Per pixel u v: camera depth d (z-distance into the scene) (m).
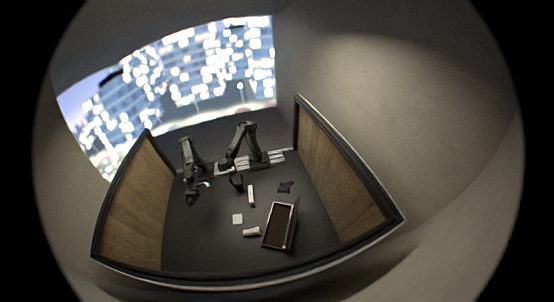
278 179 1.189
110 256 0.256
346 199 0.680
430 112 0.445
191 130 3.281
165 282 0.209
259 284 0.245
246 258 0.736
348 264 0.854
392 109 0.698
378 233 0.309
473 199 0.145
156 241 0.691
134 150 0.688
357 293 0.241
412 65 0.451
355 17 0.639
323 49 1.176
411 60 0.443
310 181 1.158
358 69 0.866
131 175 0.646
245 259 0.731
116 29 0.406
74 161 0.313
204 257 0.718
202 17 1.456
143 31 0.905
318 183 1.036
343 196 0.707
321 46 1.185
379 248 0.787
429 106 0.441
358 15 0.605
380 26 0.509
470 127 0.230
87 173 0.447
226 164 0.965
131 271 0.192
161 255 0.667
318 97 1.592
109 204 0.380
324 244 0.781
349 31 0.767
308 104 0.896
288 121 3.075
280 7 1.602
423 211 0.540
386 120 0.771
